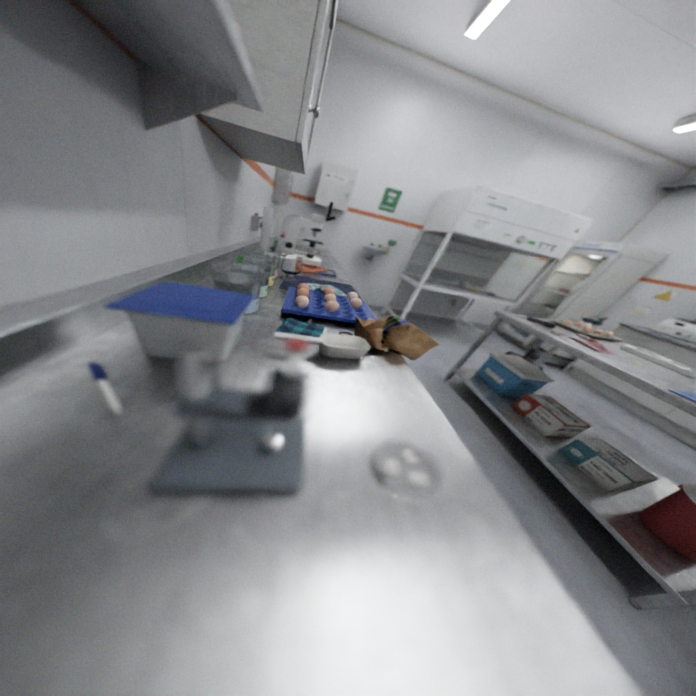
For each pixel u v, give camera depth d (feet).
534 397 5.253
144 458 0.854
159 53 1.398
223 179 3.335
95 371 1.141
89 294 1.415
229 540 0.697
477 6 5.197
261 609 0.589
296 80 2.212
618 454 4.121
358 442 1.124
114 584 0.576
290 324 2.102
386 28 6.260
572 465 4.202
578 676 0.600
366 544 0.760
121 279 1.729
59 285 1.372
